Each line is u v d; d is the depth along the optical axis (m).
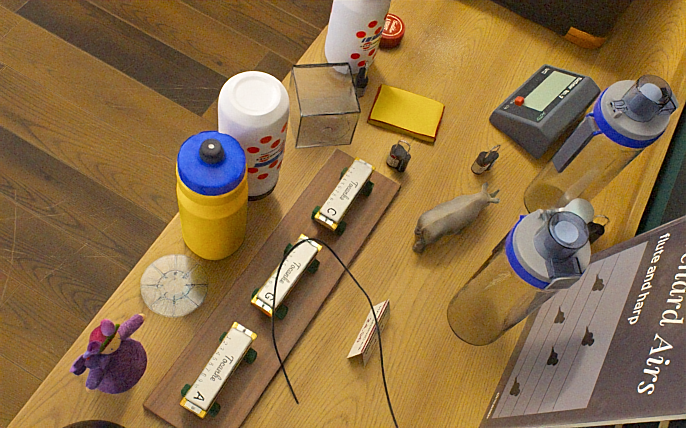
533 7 1.035
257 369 0.752
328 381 0.769
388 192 0.876
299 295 0.797
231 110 0.670
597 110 0.723
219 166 0.654
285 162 0.889
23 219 1.710
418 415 0.765
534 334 0.791
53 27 1.986
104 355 0.657
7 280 1.636
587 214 0.793
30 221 1.710
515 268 0.629
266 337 0.769
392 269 0.842
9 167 1.768
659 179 0.957
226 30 2.069
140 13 2.053
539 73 0.979
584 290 0.751
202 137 0.669
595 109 0.728
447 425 0.765
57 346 1.583
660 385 0.541
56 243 1.694
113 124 1.868
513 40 1.042
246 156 0.718
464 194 0.905
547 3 1.018
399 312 0.818
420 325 0.814
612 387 0.595
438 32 1.028
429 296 0.832
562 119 0.916
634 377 0.576
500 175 0.927
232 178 0.654
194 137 0.669
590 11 0.994
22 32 1.963
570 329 0.724
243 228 0.773
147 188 1.795
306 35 2.103
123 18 2.036
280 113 0.679
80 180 1.779
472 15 1.053
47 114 1.854
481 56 1.018
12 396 1.521
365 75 0.915
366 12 0.849
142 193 1.787
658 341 0.578
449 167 0.921
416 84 0.977
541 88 0.954
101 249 1.703
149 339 0.762
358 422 0.753
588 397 0.617
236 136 0.689
